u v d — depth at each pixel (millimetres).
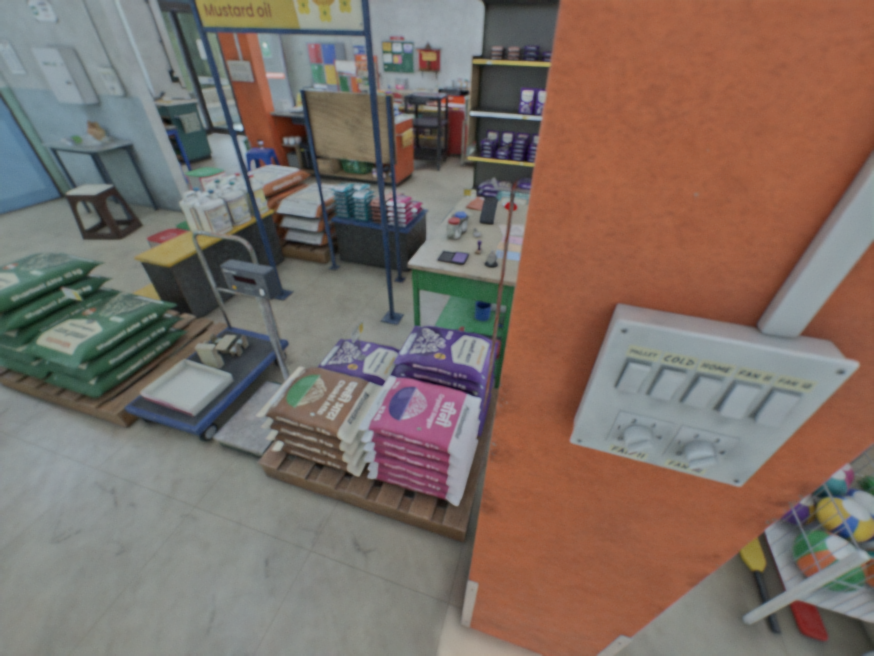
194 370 2071
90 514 1598
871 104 269
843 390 402
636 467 571
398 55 8487
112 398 2109
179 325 2462
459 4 7631
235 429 1856
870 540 1261
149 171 4136
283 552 1501
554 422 567
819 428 438
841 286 344
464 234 2106
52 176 4509
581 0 283
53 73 3567
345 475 1775
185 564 1457
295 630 1304
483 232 2136
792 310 354
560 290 433
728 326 389
